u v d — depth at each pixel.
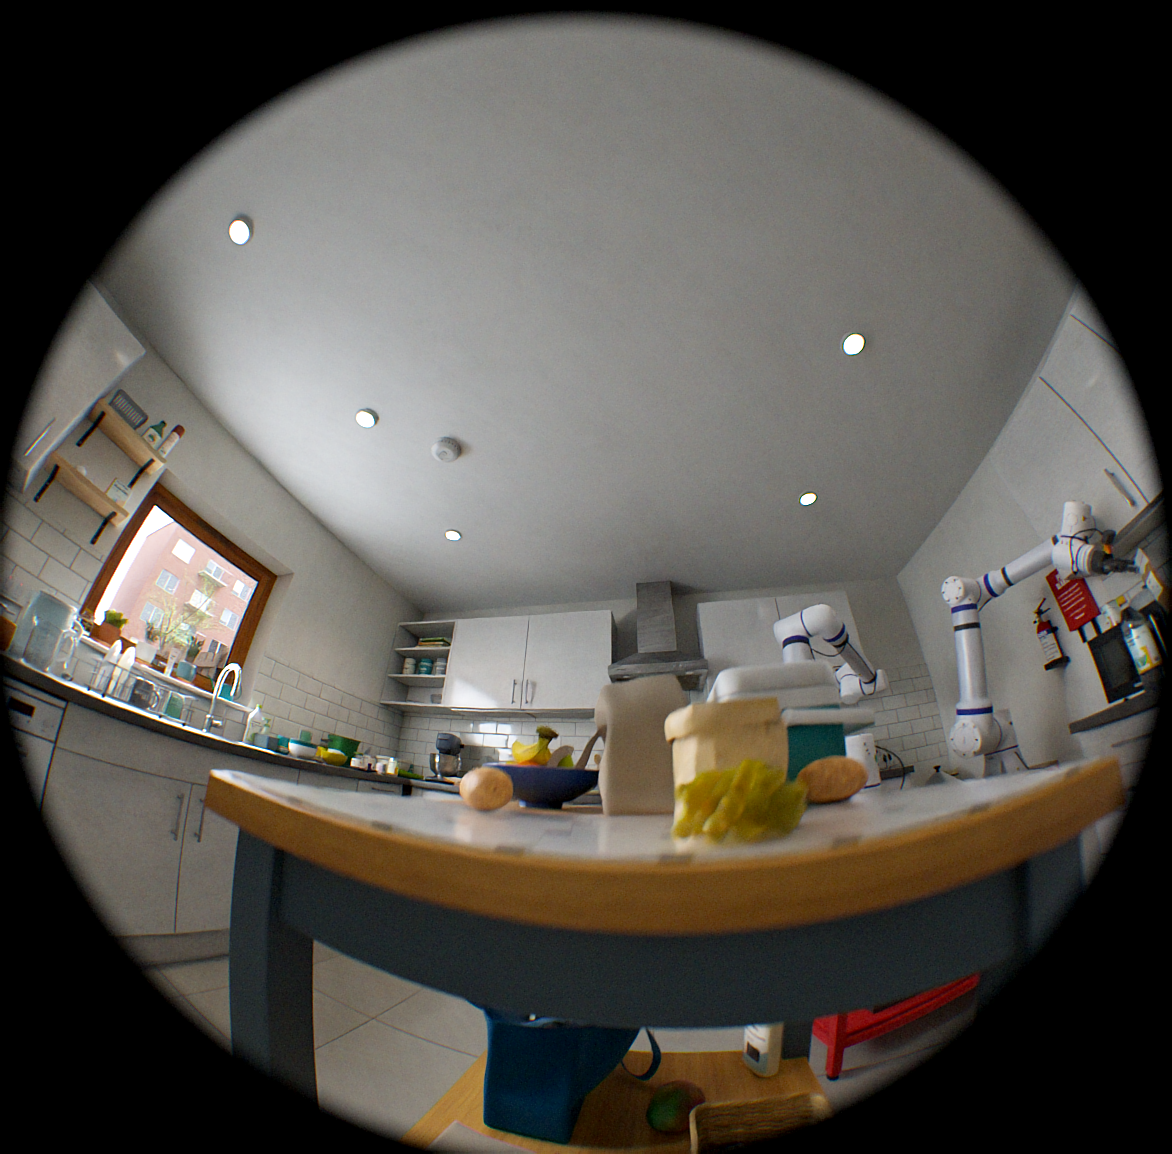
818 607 1.384
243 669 1.707
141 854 0.570
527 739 2.622
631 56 0.411
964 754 0.978
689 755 0.414
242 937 0.192
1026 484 0.982
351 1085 0.378
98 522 0.843
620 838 0.270
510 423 1.616
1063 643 0.993
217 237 0.679
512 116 0.572
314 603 2.144
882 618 2.462
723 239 0.887
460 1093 0.331
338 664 2.300
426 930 0.205
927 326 0.966
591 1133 0.257
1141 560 0.380
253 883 0.221
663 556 2.506
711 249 0.923
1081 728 0.579
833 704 0.558
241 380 1.247
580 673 2.463
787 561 2.491
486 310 1.149
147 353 0.932
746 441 1.641
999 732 0.933
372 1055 0.517
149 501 1.185
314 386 1.355
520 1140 0.234
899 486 1.754
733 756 0.387
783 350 1.216
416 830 0.226
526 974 0.181
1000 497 1.370
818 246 0.838
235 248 0.742
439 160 0.669
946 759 1.836
